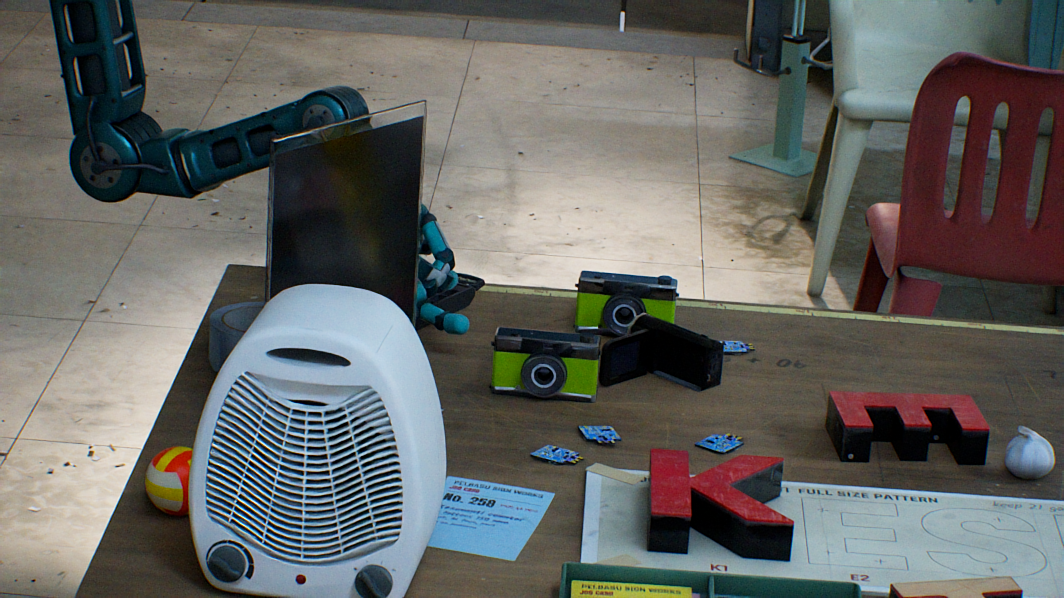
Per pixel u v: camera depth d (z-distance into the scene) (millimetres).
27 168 6111
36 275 5439
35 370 4953
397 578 2293
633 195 6195
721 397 2842
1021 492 2649
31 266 5488
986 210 6269
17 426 4700
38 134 6368
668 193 6227
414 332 2334
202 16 7532
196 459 2284
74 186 6005
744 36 7715
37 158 6187
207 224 5810
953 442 2726
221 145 2931
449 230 5872
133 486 2531
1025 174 4292
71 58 2935
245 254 5640
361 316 2275
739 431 2756
